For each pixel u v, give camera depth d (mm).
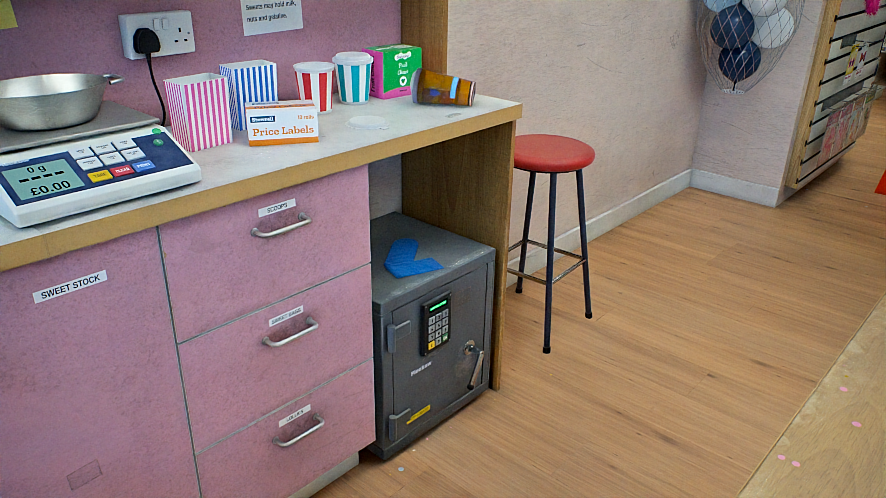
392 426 1835
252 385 1450
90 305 1141
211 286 1304
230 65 1557
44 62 1358
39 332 1093
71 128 1197
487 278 1997
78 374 1161
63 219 1093
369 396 1746
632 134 3308
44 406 1134
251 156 1396
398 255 1926
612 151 3210
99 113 1290
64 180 1100
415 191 2185
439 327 1868
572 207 3086
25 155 1112
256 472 1532
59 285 1094
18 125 1156
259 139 1452
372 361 1715
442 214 2136
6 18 1290
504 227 1985
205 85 1388
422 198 2173
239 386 1425
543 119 2715
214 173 1300
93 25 1404
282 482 1603
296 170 1356
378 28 1955
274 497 1598
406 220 2156
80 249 1103
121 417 1244
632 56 3090
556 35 2616
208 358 1347
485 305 2033
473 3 2228
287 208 1383
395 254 1931
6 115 1138
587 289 2581
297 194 1392
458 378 2039
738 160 3772
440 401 2004
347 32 1879
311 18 1782
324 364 1592
